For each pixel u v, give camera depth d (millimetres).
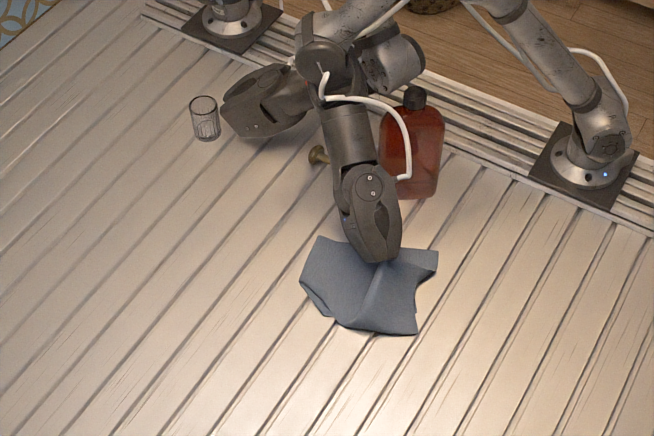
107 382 1145
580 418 1097
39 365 1150
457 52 2817
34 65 1503
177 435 1089
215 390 1126
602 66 1180
